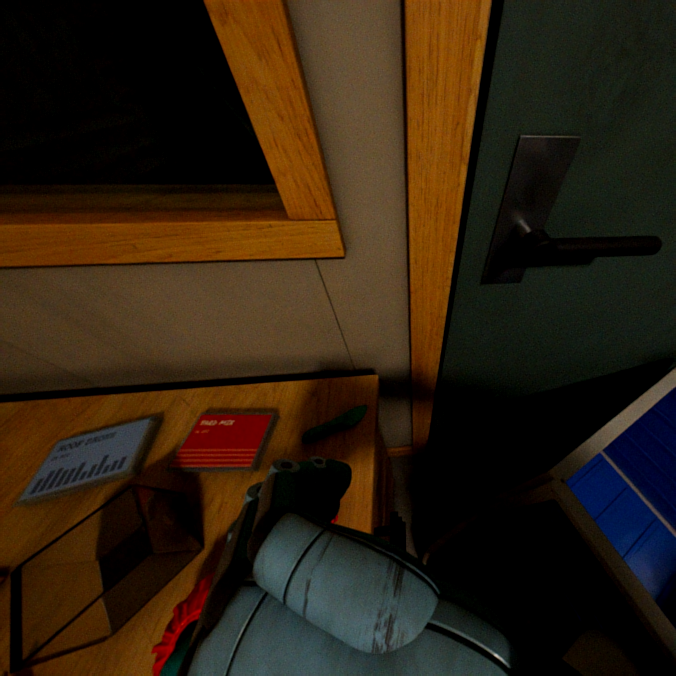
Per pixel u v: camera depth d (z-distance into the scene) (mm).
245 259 266
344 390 399
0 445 329
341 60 172
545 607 429
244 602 90
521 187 248
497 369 542
